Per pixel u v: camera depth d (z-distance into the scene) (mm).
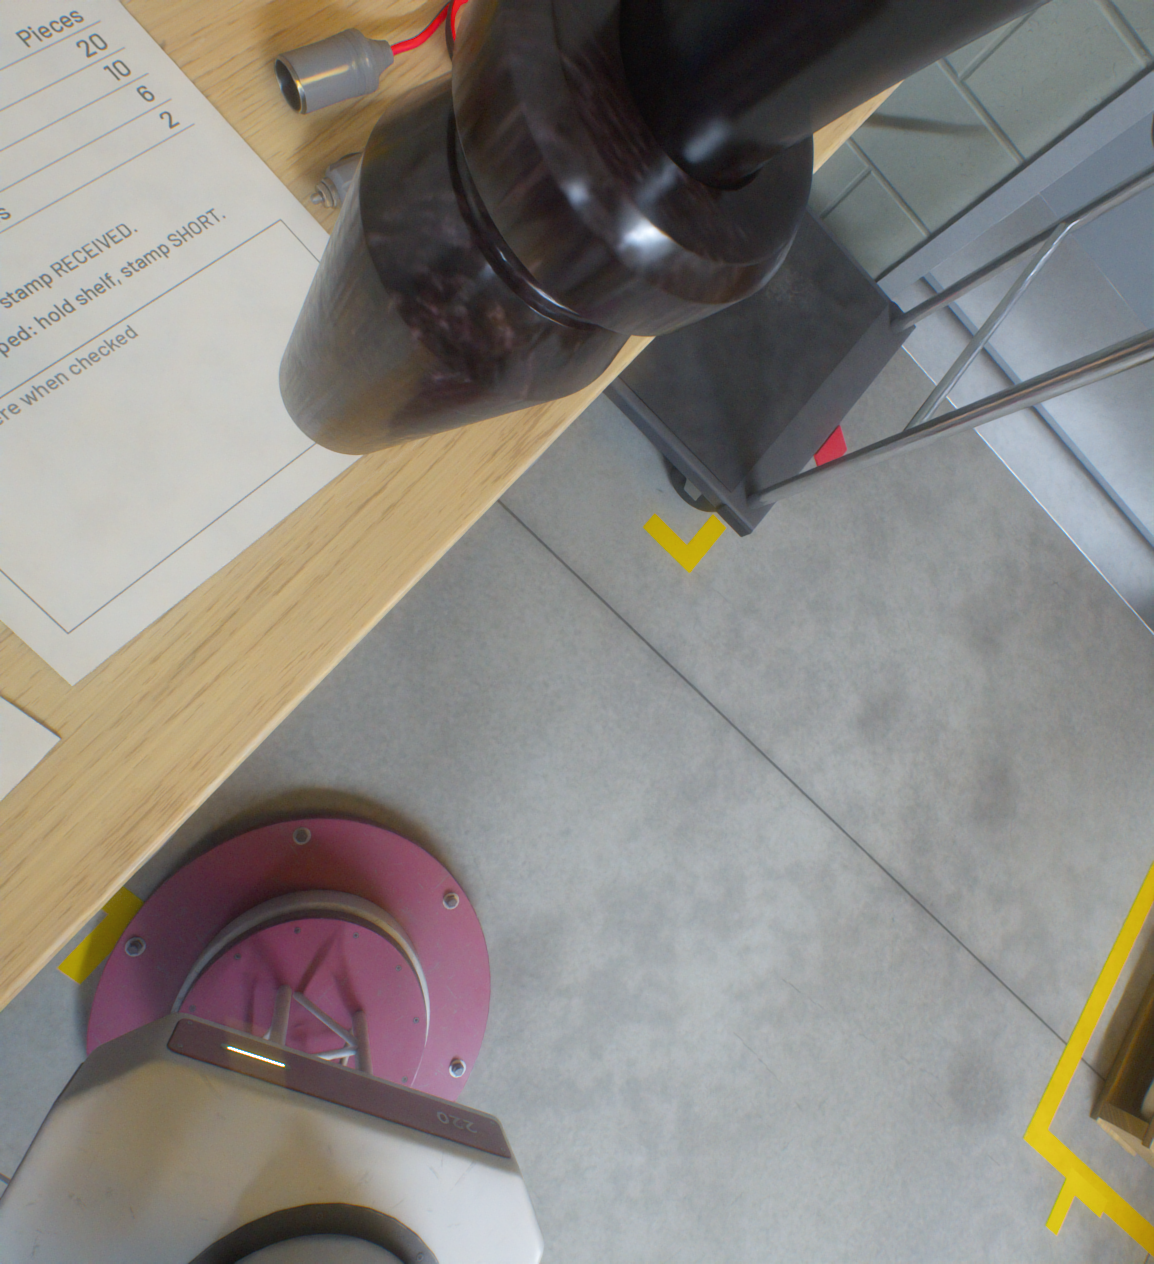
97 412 302
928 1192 1420
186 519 309
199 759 302
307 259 337
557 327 71
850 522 1540
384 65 346
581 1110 1225
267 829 1077
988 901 1545
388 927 1047
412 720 1208
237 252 327
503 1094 1187
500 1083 1188
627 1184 1235
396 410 94
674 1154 1267
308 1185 475
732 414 1240
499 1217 510
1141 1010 1637
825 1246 1338
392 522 338
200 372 317
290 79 338
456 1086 1121
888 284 1546
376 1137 490
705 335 1240
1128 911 1669
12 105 305
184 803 298
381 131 70
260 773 1126
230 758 305
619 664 1336
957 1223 1433
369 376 89
